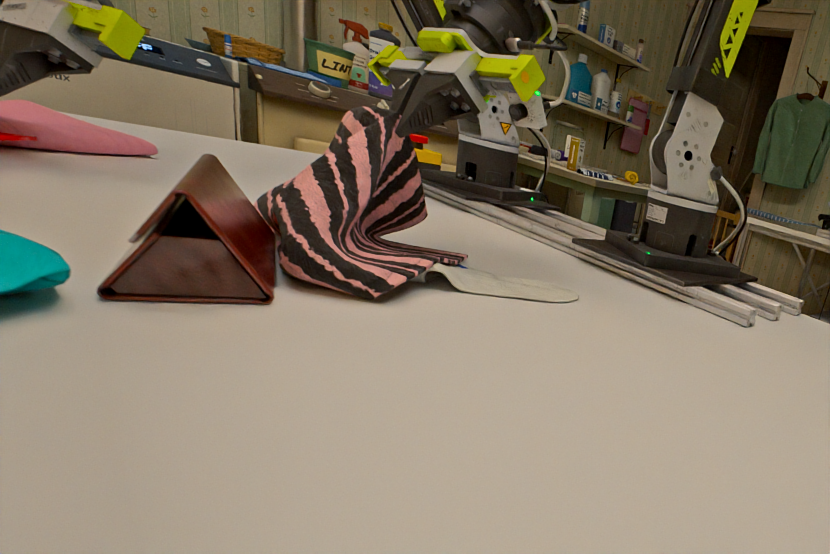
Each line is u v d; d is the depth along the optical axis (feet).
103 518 0.494
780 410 1.130
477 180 2.700
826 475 0.904
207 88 4.439
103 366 0.709
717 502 0.747
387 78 1.621
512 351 1.078
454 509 0.607
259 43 5.562
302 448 0.646
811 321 2.099
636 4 11.230
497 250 1.923
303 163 2.695
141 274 0.894
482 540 0.573
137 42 1.487
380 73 1.611
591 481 0.721
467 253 1.769
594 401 0.953
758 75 16.287
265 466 0.603
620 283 1.908
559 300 1.485
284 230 1.084
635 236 2.083
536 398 0.910
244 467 0.594
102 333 0.783
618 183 6.697
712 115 1.946
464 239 1.961
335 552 0.515
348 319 1.033
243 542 0.503
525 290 1.489
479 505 0.623
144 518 0.504
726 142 16.440
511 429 0.796
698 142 1.946
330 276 1.099
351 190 1.233
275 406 0.713
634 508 0.688
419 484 0.633
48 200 1.260
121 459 0.565
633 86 12.013
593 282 1.820
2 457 0.533
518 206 2.733
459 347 1.034
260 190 1.892
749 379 1.269
